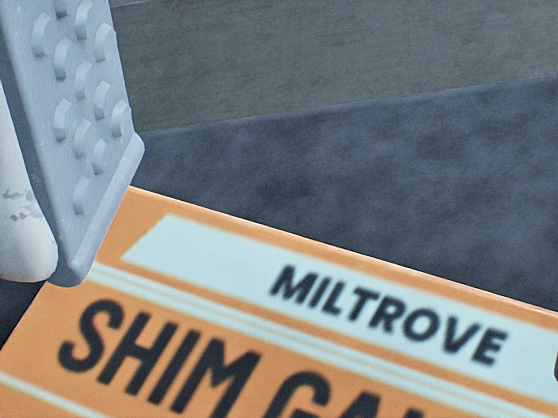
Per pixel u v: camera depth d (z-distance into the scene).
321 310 0.150
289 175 0.189
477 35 0.306
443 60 0.306
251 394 0.148
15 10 0.100
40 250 0.116
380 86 0.308
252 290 0.155
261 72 0.323
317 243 0.155
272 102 0.317
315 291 0.152
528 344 0.139
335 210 0.183
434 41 0.310
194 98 0.326
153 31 0.344
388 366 0.144
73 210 0.117
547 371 0.137
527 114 0.180
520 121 0.180
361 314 0.148
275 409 0.146
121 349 0.157
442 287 0.146
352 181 0.185
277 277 0.155
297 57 0.322
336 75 0.315
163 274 0.161
